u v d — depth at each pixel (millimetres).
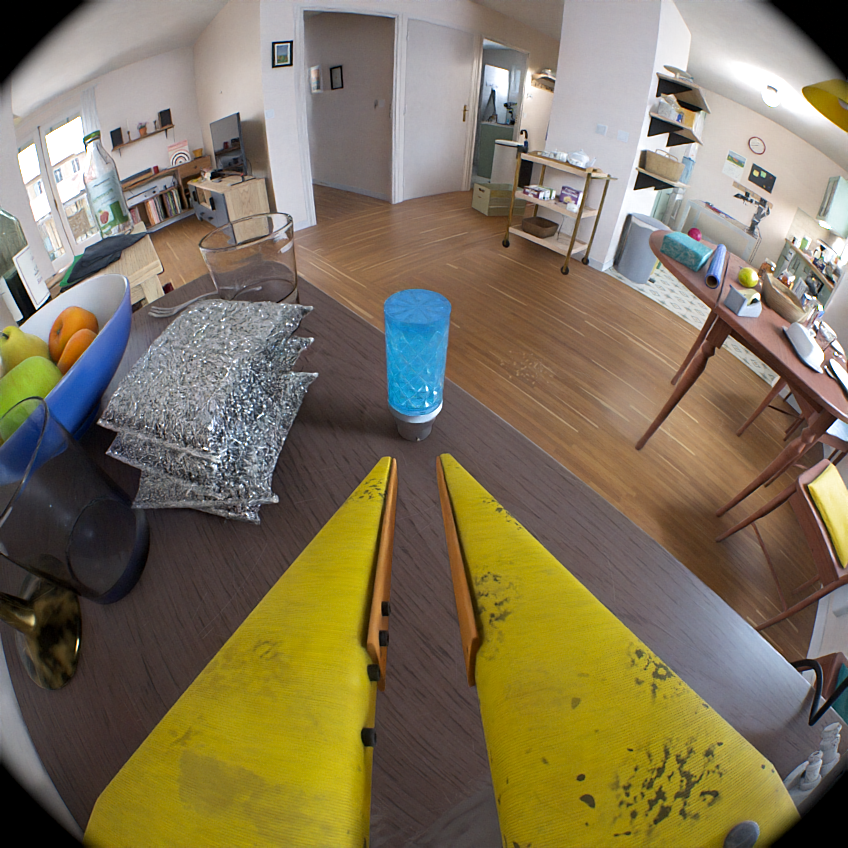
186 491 157
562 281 2166
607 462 1240
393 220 2777
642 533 185
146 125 2148
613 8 834
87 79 997
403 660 142
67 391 140
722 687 114
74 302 230
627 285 2260
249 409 169
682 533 1041
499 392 1447
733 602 843
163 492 155
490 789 98
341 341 286
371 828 82
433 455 218
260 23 1074
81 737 68
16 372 118
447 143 3017
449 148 3083
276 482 199
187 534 172
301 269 2125
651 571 169
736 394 1569
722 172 2787
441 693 132
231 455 156
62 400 137
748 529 1028
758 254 3057
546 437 1306
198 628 139
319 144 3381
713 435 1353
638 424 1371
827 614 632
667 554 175
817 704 69
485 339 1675
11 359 142
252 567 165
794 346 571
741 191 2732
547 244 2178
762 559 933
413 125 2613
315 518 187
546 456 220
